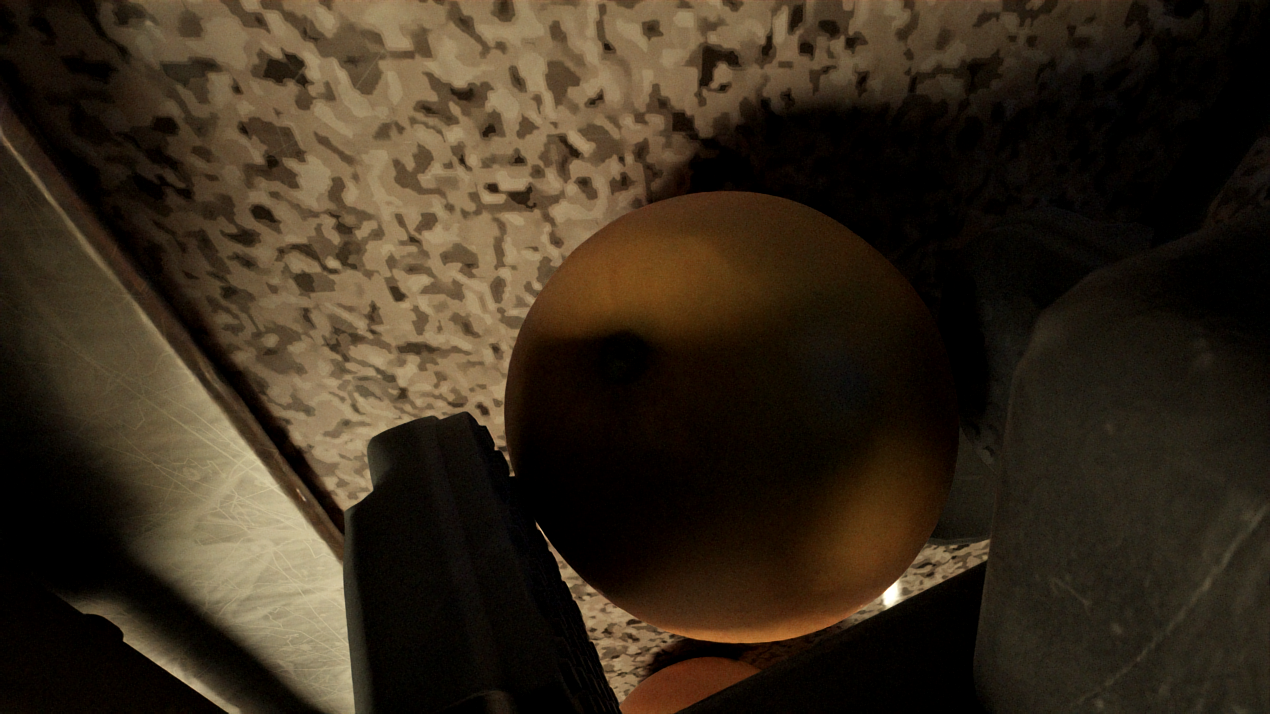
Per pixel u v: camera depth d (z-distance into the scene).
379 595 0.053
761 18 0.093
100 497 0.127
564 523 0.084
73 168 0.092
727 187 0.110
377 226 0.104
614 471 0.077
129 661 0.150
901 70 0.101
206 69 0.086
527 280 0.116
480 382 0.130
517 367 0.083
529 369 0.081
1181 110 0.114
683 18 0.091
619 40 0.092
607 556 0.084
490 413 0.136
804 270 0.078
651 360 0.075
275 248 0.104
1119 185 0.122
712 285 0.074
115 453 0.120
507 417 0.086
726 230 0.077
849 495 0.080
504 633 0.050
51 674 0.131
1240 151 0.105
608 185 0.106
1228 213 0.131
